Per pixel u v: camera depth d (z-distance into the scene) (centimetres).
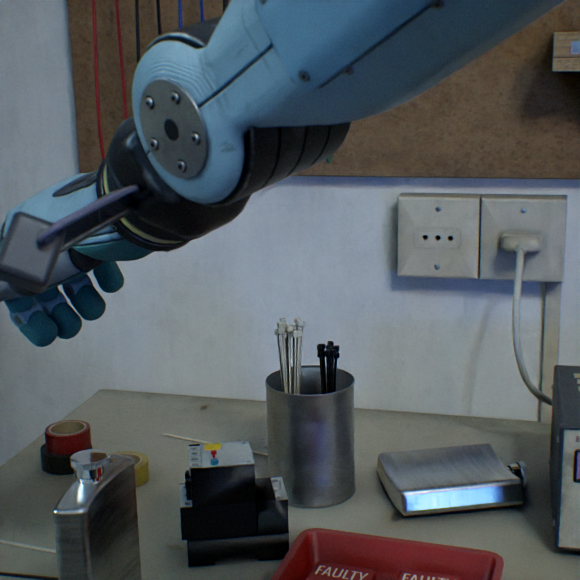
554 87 96.0
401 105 100.3
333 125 41.5
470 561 73.6
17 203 116.6
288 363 89.2
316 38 32.7
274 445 87.9
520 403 106.2
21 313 59.1
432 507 84.2
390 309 107.5
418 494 84.0
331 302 109.1
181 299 113.9
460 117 99.0
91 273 116.2
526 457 96.7
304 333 110.9
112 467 69.9
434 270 102.2
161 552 80.3
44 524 85.5
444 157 100.4
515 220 98.8
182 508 76.6
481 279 104.1
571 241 100.8
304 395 84.8
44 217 51.8
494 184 101.5
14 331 120.9
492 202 99.0
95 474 67.0
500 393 106.5
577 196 99.6
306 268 109.0
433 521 84.4
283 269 109.7
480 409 107.5
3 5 111.2
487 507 85.1
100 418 109.6
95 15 97.0
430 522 84.2
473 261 100.9
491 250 100.1
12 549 81.4
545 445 99.5
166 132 40.1
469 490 84.7
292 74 34.2
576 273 101.4
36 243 39.0
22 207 53.8
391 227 105.4
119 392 117.7
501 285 103.7
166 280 113.8
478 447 92.5
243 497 76.9
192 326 114.3
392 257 106.1
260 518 77.7
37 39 111.0
